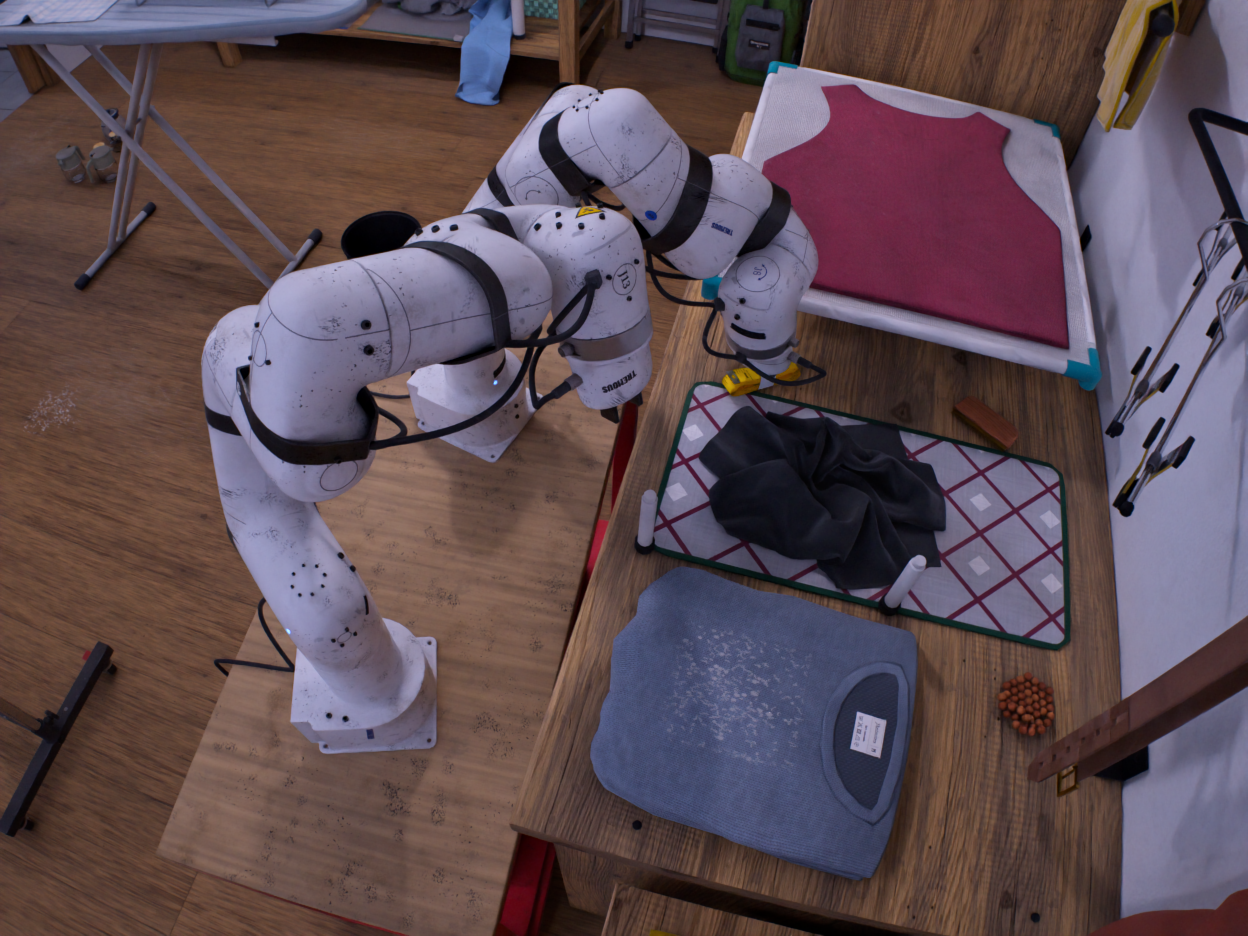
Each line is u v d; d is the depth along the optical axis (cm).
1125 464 88.1
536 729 86.5
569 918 140.4
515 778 83.4
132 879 139.6
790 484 86.0
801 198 100.6
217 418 60.3
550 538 100.3
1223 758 57.0
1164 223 88.4
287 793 81.4
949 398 98.1
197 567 179.6
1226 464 67.1
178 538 183.8
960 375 100.4
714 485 88.2
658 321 227.2
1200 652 47.6
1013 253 96.1
